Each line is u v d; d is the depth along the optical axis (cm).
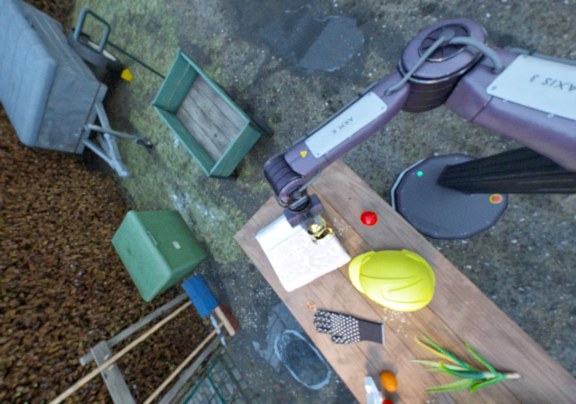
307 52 150.4
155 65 222.9
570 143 18.9
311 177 33.2
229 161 136.2
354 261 75.6
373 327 73.9
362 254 74.0
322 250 76.9
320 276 82.6
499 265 113.0
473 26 21.9
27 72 166.1
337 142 29.2
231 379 193.5
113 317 167.7
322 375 163.7
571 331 103.0
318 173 32.0
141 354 179.2
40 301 145.9
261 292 183.6
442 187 101.7
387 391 74.7
